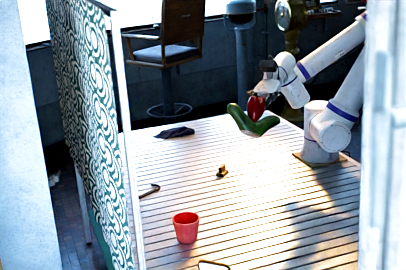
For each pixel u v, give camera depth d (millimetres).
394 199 805
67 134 3147
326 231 2229
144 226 2358
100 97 1711
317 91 6587
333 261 2024
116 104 5566
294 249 2128
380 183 624
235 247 2156
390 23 734
